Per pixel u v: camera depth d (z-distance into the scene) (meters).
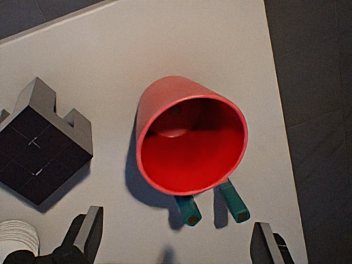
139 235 0.499
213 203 0.500
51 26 0.353
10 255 0.156
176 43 0.386
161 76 0.399
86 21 0.357
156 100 0.335
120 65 0.384
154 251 0.519
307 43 1.269
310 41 1.268
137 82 0.397
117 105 0.404
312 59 1.302
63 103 0.390
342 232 1.781
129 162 0.442
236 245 0.549
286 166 0.497
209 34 0.389
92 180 0.442
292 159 1.498
